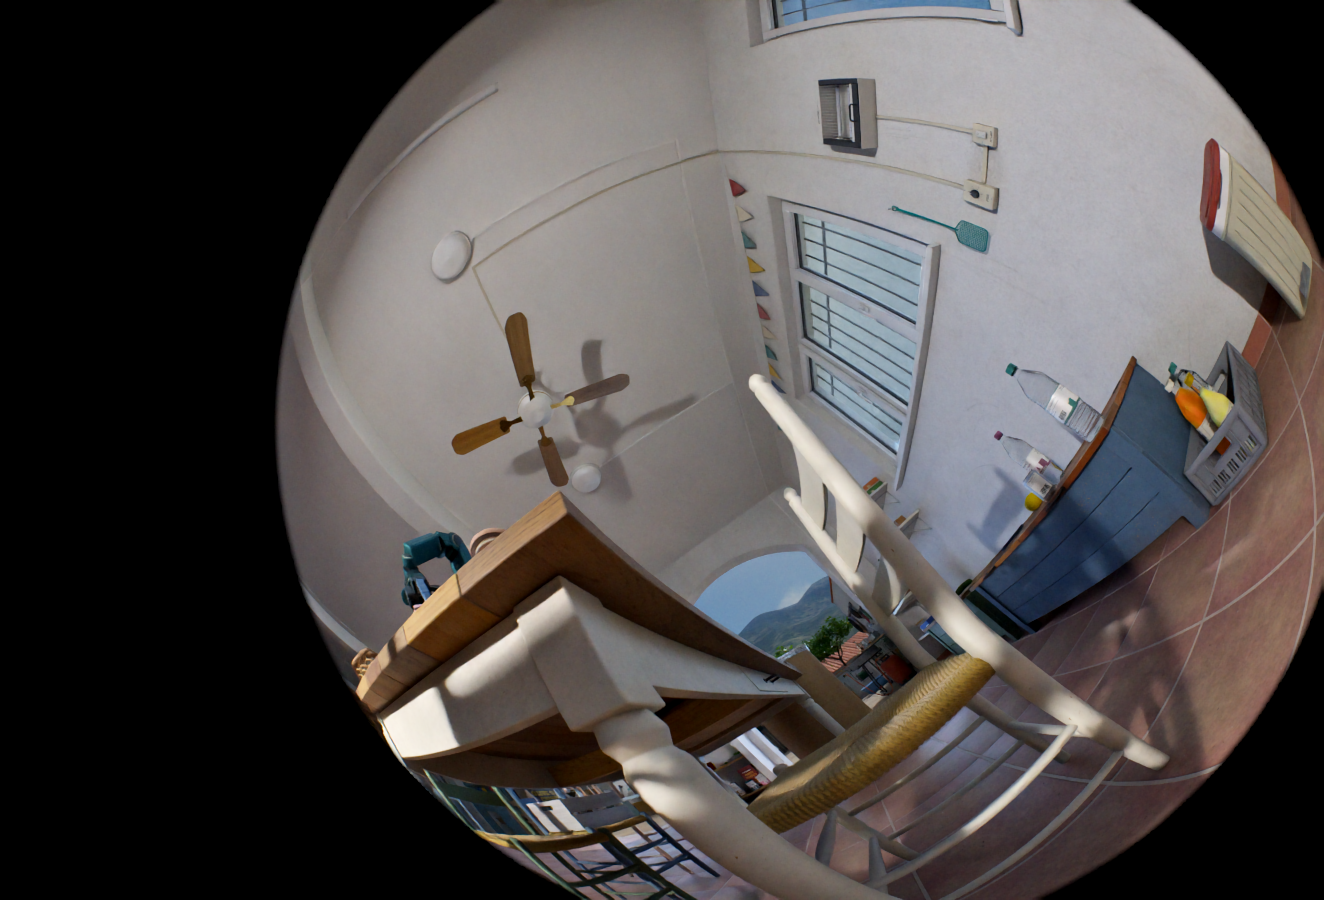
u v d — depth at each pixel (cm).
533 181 133.9
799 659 193.4
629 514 343.7
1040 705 26.4
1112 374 105.2
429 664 16.3
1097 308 97.8
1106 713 40.8
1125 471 77.3
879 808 77.8
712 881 39.0
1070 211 85.1
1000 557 140.9
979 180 104.2
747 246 241.5
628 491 327.4
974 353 157.1
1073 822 14.1
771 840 13.5
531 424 177.9
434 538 47.2
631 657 28.2
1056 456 146.9
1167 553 70.3
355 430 84.7
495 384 187.5
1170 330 76.1
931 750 111.1
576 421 251.9
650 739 19.3
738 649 72.7
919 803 65.0
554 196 150.4
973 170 103.0
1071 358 117.7
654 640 41.2
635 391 277.0
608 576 32.2
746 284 282.3
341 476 82.1
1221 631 22.5
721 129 183.8
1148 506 73.4
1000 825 28.7
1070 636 102.6
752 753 257.3
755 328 314.4
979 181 104.5
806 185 170.2
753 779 246.9
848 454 312.5
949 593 36.2
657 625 43.9
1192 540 57.8
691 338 285.6
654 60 123.0
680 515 398.3
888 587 60.9
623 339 245.1
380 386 108.7
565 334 210.5
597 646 23.6
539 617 24.1
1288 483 18.3
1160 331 79.9
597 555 29.7
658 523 380.6
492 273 149.0
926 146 109.3
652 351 268.0
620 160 163.9
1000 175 96.5
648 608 40.1
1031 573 132.9
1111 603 89.4
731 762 249.1
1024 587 141.3
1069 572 113.3
